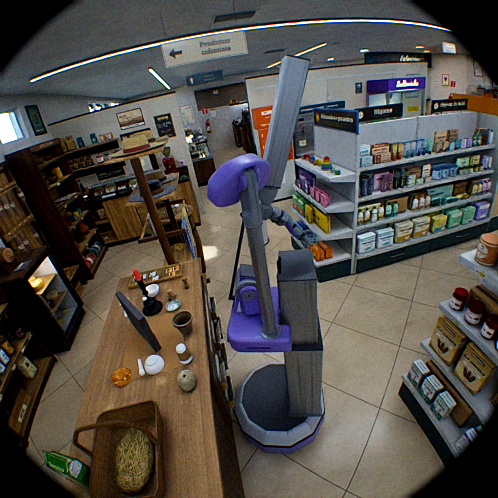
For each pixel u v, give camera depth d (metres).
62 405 2.055
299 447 1.504
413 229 2.826
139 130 4.252
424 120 2.637
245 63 6.546
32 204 3.100
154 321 1.558
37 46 1.681
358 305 2.536
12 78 2.236
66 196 3.792
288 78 0.748
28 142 3.326
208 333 1.516
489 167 2.721
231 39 2.058
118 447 0.916
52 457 0.719
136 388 1.181
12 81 2.349
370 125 2.566
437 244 2.953
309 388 1.361
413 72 4.588
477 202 2.975
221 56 2.111
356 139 2.191
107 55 2.654
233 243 4.006
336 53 7.016
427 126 2.678
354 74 4.441
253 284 1.109
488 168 2.736
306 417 1.515
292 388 1.378
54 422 1.915
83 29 1.736
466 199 2.812
